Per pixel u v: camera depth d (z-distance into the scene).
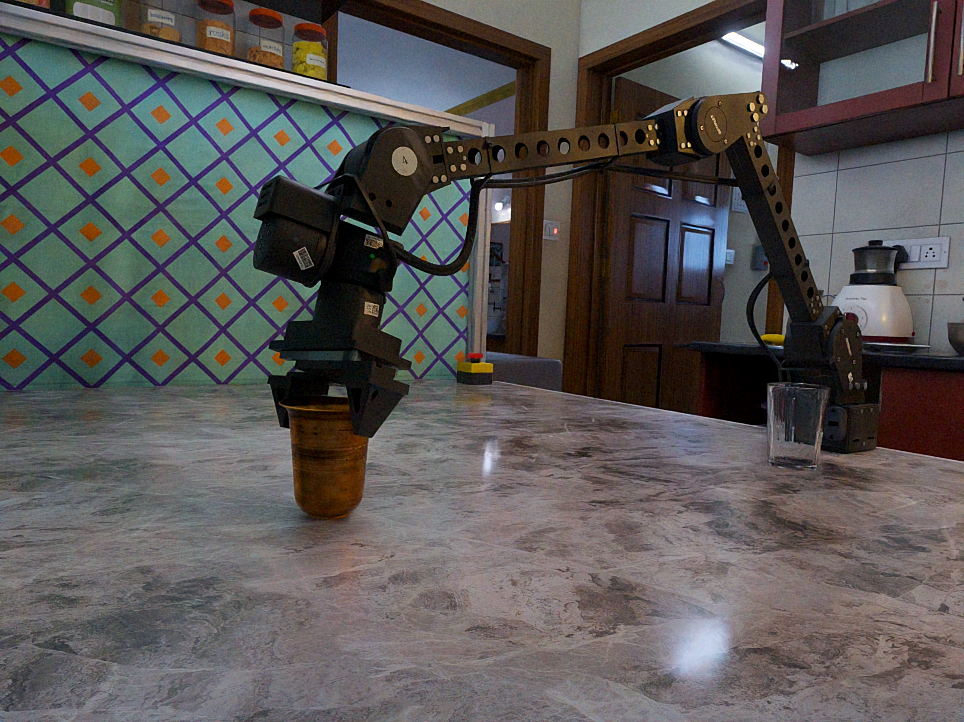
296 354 0.545
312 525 0.521
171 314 1.387
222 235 1.427
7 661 0.308
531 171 2.954
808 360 0.936
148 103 1.328
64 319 1.280
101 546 0.459
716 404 1.947
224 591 0.394
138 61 1.290
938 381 1.403
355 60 5.700
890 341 1.697
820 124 1.830
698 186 3.477
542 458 0.807
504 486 0.665
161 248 1.361
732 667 0.328
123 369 1.343
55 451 0.743
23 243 1.227
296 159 1.505
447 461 0.770
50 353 1.272
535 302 2.999
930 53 1.577
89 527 0.497
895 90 1.674
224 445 0.811
